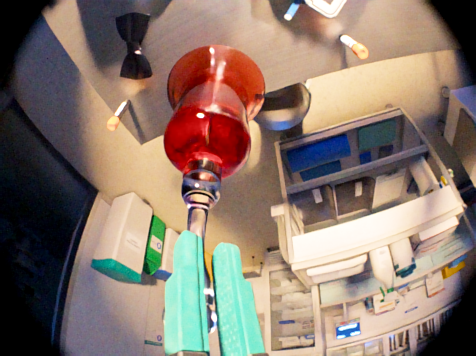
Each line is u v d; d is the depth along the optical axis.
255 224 2.440
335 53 0.311
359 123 1.260
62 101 1.287
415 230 0.746
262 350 0.086
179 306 0.086
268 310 2.263
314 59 0.324
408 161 1.029
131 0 0.242
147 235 2.048
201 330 0.081
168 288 0.104
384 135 1.290
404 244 0.771
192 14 0.273
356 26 0.270
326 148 1.344
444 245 1.714
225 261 0.126
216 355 2.615
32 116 1.338
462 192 1.853
